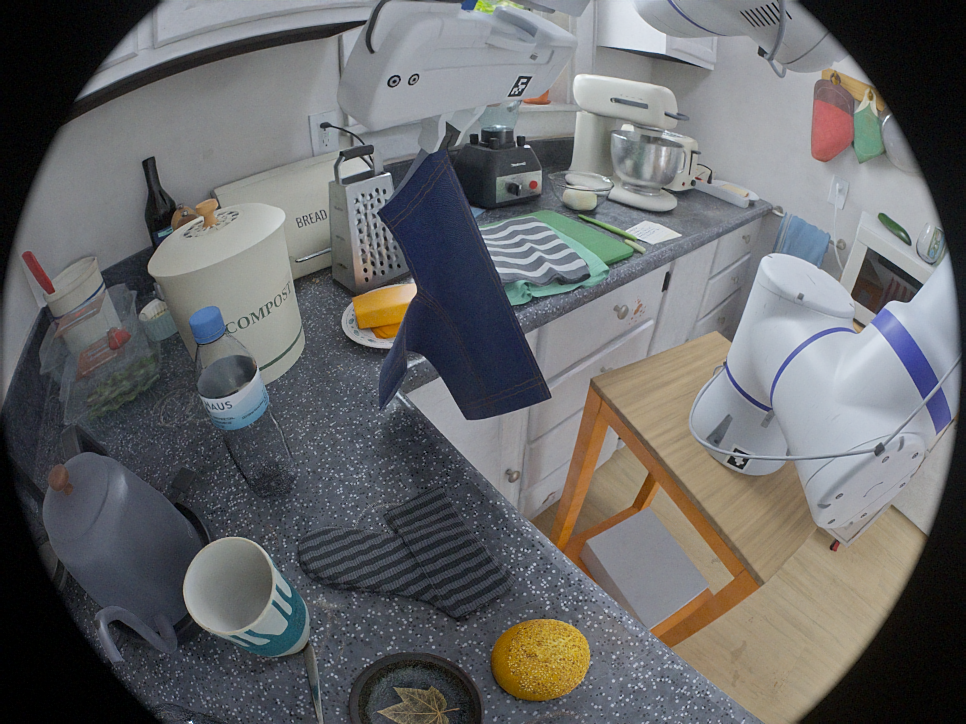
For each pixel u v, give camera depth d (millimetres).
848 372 309
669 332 1158
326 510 389
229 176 767
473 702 231
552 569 345
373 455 444
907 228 816
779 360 414
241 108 695
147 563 233
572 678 245
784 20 120
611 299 825
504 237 798
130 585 214
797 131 1038
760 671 832
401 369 397
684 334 1258
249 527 365
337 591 324
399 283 719
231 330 449
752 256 1446
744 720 202
